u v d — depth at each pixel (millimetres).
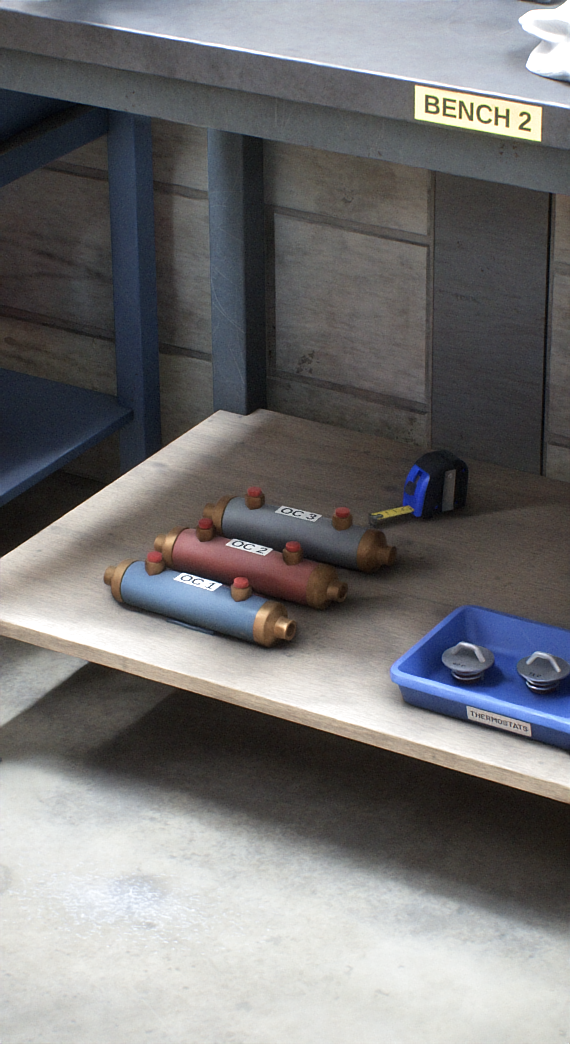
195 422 3683
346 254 3455
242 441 3452
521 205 3303
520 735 2832
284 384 3583
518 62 2496
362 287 3463
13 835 3050
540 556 3178
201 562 3113
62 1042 2729
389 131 2521
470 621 2994
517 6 2645
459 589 3111
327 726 2882
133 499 3315
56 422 3542
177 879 2973
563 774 2772
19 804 3105
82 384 3755
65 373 3763
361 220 3424
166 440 3720
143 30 2590
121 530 3245
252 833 3049
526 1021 2751
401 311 3447
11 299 3761
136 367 3544
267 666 2965
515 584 3120
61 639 3026
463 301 3397
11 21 2658
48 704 3294
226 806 3097
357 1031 2740
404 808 3090
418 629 3032
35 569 3162
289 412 3597
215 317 3481
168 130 3520
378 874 2978
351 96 2497
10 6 2660
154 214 3582
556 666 2890
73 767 3171
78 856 3013
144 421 3575
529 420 3415
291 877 2974
